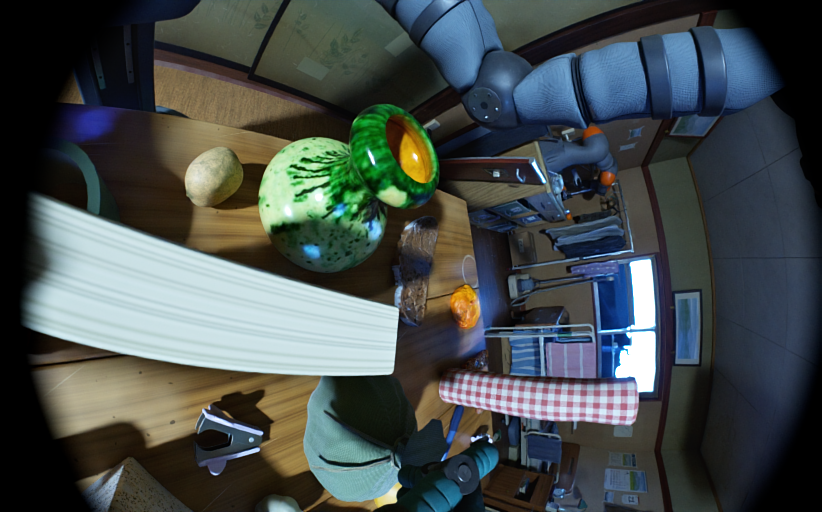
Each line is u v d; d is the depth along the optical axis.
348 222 0.175
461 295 0.410
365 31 0.637
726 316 1.270
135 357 0.094
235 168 0.138
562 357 1.542
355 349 0.055
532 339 2.048
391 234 0.323
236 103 0.662
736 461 0.735
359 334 0.056
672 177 1.717
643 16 0.442
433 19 0.134
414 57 0.803
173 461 0.095
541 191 1.295
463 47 0.147
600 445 2.249
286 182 0.148
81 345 0.063
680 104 0.087
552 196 1.340
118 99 0.165
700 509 0.811
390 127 0.152
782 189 0.484
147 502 0.056
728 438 0.942
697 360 1.543
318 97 0.932
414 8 0.131
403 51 0.763
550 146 1.250
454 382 0.339
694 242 1.629
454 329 0.416
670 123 1.095
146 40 0.128
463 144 1.251
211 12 0.369
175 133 0.123
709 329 1.520
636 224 2.044
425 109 1.146
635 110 0.114
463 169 1.292
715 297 1.472
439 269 0.402
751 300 0.906
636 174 1.980
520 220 2.182
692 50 0.060
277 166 0.149
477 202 1.577
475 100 0.182
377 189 0.126
